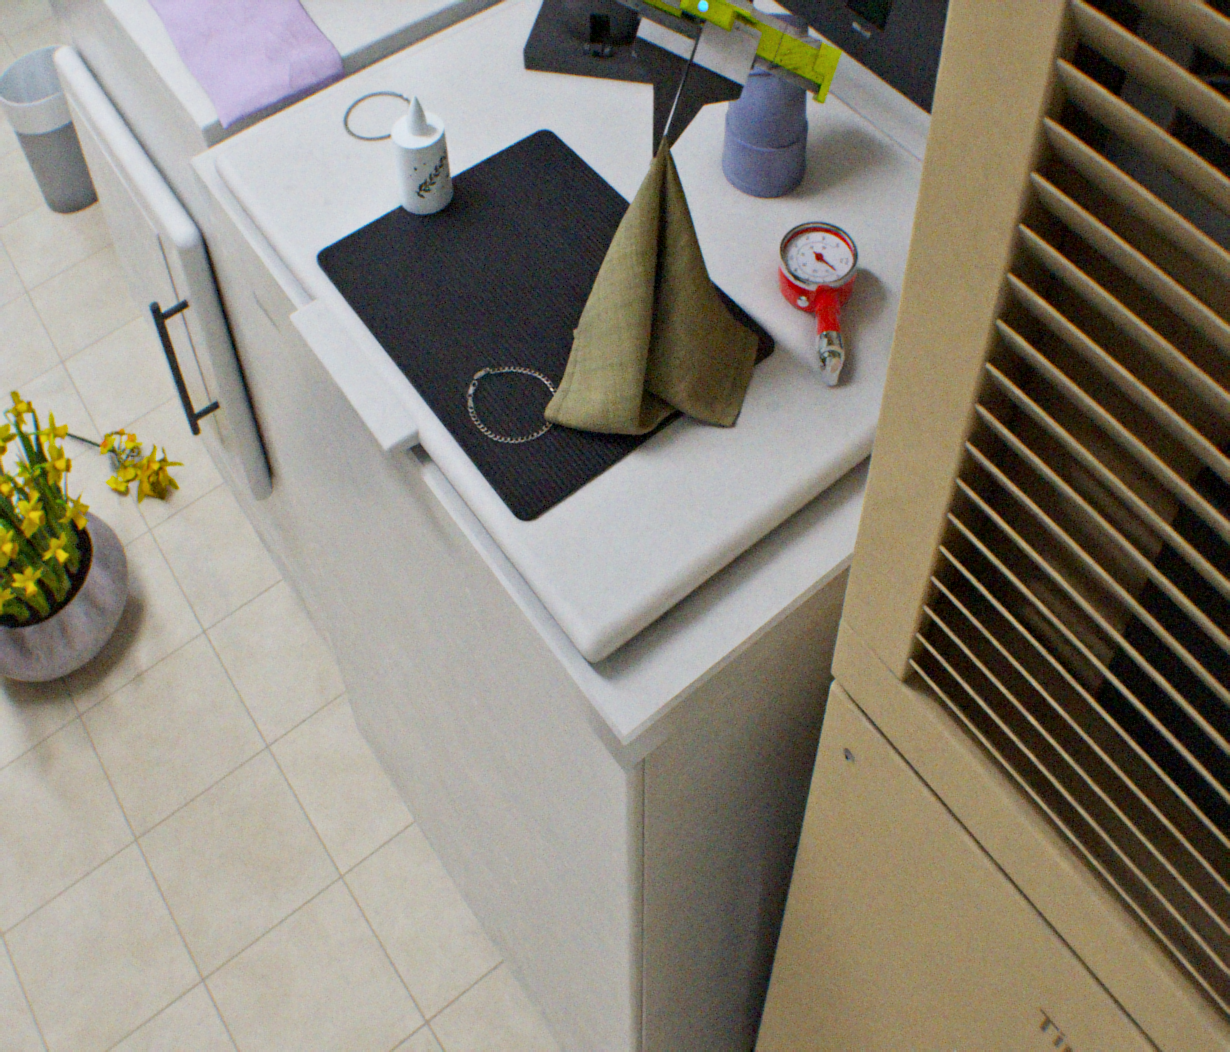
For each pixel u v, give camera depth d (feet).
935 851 2.326
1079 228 1.423
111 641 6.354
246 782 5.886
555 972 4.390
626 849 2.927
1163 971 1.853
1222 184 1.199
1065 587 1.680
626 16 3.652
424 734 4.491
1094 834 2.167
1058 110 1.375
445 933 5.452
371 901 5.541
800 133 3.286
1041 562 1.704
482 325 3.096
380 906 5.527
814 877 2.871
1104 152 1.549
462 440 2.884
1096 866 1.887
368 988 5.313
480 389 2.973
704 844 3.219
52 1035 5.179
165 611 6.456
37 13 9.943
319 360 3.092
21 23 9.869
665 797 2.862
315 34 4.038
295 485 4.541
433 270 3.216
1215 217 1.464
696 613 2.719
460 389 2.975
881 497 1.971
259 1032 5.201
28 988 5.299
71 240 8.198
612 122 3.576
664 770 2.769
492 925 5.113
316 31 4.051
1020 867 2.079
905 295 1.707
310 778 5.895
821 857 2.788
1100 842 2.157
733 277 3.191
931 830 2.305
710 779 2.984
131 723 6.076
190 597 6.503
